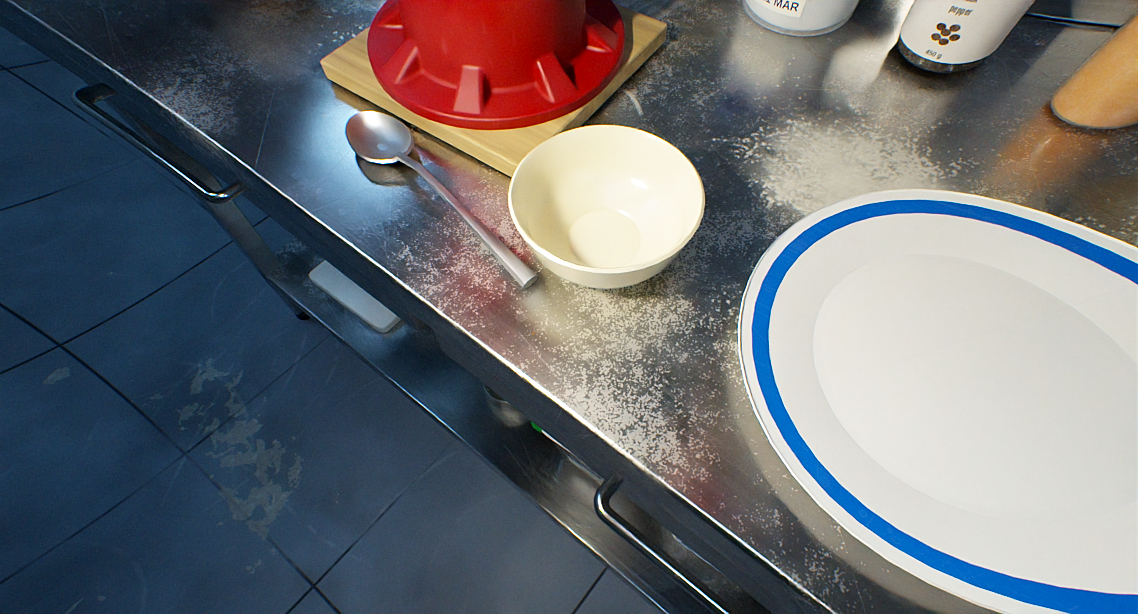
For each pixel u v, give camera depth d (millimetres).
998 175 449
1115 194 437
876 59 518
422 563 1142
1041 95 490
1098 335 374
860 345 369
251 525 1177
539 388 361
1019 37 525
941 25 477
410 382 1123
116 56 505
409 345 1163
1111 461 335
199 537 1168
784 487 331
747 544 316
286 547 1157
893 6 554
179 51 514
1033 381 358
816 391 352
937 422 344
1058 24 529
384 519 1183
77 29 516
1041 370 361
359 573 1133
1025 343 371
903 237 408
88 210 1571
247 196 674
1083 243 397
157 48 514
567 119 453
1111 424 345
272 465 1237
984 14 462
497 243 400
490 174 450
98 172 1636
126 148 1684
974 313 381
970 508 320
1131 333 372
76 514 1197
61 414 1297
